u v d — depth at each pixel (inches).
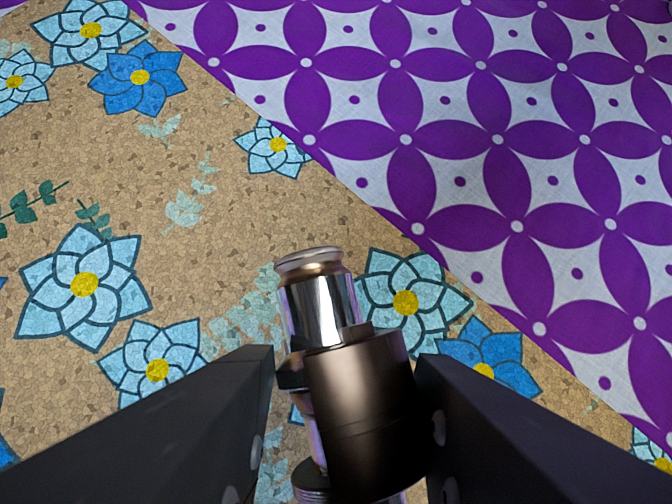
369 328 3.54
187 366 7.51
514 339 8.12
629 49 11.25
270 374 3.63
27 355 7.37
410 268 8.46
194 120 9.28
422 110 10.00
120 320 7.70
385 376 3.18
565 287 8.71
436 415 2.87
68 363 7.37
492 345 8.05
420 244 8.81
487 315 8.24
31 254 7.99
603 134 10.17
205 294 7.98
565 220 9.26
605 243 9.14
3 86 9.23
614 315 8.58
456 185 9.36
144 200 8.54
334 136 9.56
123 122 9.13
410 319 8.10
